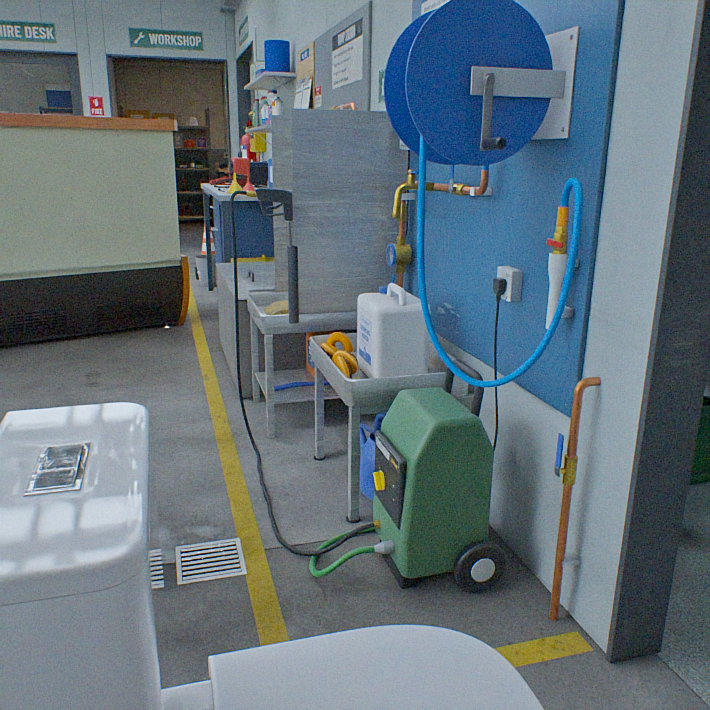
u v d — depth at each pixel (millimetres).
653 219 1347
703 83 1215
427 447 1684
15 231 3766
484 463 1745
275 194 2486
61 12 6936
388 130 2578
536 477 1855
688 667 1563
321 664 947
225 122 11386
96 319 4209
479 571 1792
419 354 2185
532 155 1732
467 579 1792
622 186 1429
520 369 1571
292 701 882
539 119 1594
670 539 1512
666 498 1474
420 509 1730
